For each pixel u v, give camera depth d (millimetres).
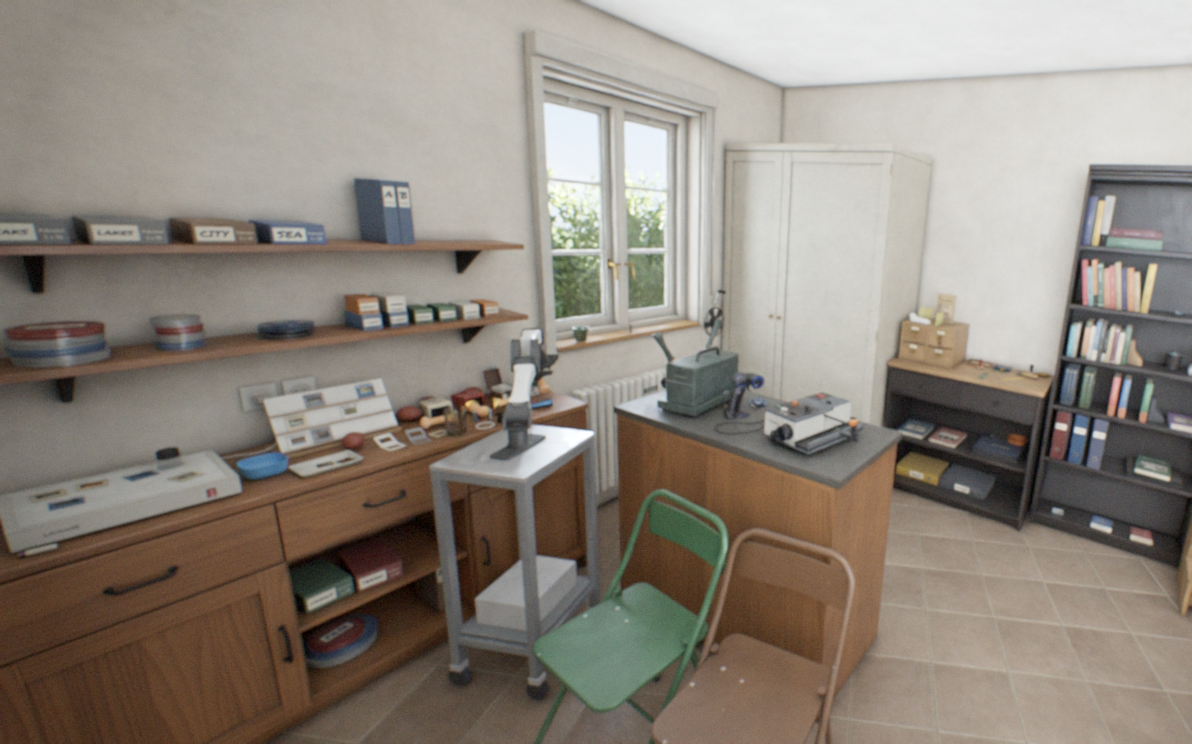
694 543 1729
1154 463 3017
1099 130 3000
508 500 2161
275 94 1716
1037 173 3190
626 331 3127
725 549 1598
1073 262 2900
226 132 1640
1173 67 2793
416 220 2103
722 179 3537
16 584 1190
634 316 3279
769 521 1823
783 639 1883
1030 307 3335
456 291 2270
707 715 1362
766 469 1786
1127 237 2780
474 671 1966
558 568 2064
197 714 1483
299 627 1657
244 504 1493
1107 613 2519
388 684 1887
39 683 1244
